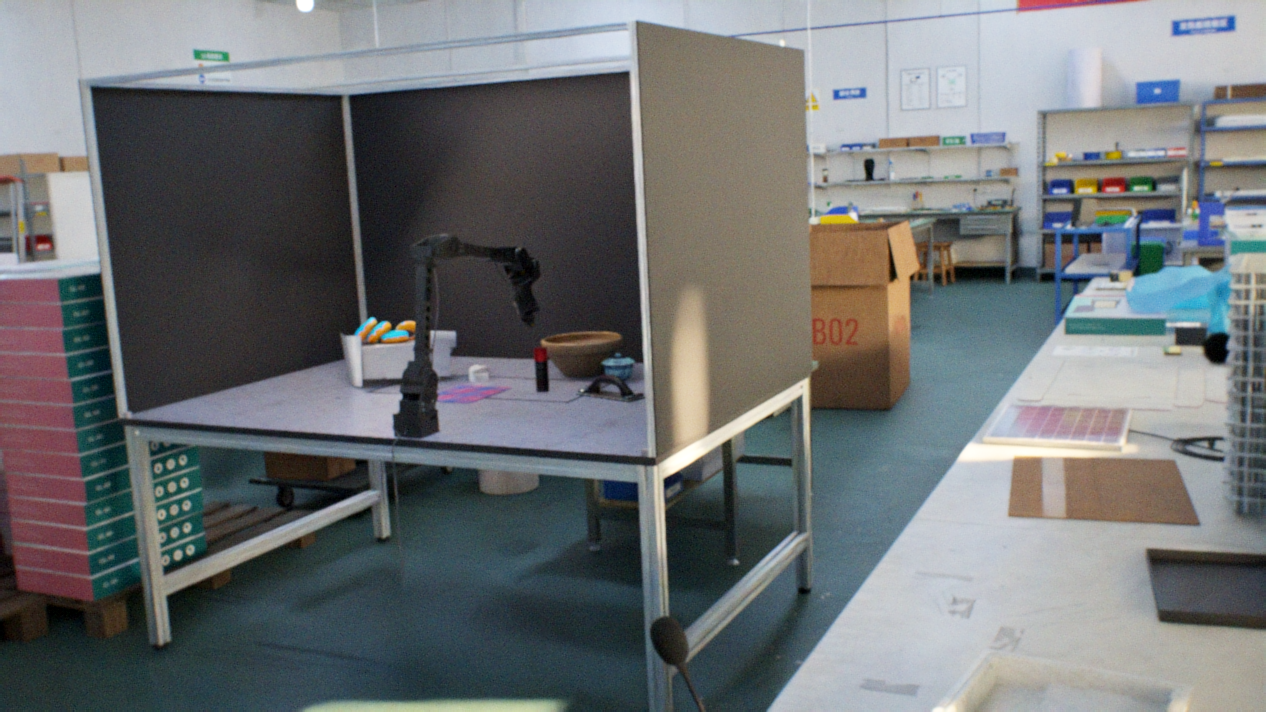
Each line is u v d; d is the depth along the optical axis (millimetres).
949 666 1893
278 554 4947
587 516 4778
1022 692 1714
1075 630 2006
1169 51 12449
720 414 3394
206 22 14554
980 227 12811
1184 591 2144
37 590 4240
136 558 4282
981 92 13300
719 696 3456
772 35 14196
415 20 16245
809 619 3987
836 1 13815
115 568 4196
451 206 4682
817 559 4564
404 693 3579
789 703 1794
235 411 3895
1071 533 2495
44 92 12550
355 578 4610
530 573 4568
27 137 12381
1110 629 2003
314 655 3894
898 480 5580
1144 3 12476
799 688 1842
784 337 3860
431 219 4734
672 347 3092
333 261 4791
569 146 4410
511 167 4534
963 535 2517
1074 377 4083
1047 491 2786
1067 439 3205
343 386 4250
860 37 13765
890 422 6750
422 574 4617
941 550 2431
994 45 13165
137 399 3951
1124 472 2910
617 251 4391
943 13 13338
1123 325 4877
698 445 3300
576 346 4101
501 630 4024
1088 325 4930
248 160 4365
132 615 4334
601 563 4641
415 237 4782
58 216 9280
